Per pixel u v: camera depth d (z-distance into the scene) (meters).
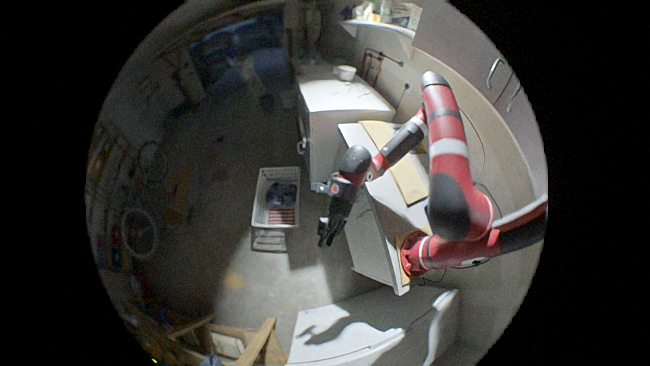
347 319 0.720
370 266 0.771
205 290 1.017
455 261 0.238
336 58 1.416
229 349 0.549
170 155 1.783
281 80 2.793
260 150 1.781
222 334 0.671
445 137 0.190
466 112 0.333
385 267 0.585
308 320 0.819
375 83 0.946
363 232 0.816
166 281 0.913
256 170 1.651
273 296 1.102
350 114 0.772
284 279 1.183
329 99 0.766
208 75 3.033
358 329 0.558
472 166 0.403
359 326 0.588
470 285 0.358
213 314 0.895
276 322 0.980
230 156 1.737
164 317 0.494
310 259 1.277
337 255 1.300
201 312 0.873
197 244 1.228
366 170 0.382
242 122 2.046
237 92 2.603
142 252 0.952
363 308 0.816
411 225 0.523
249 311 1.001
